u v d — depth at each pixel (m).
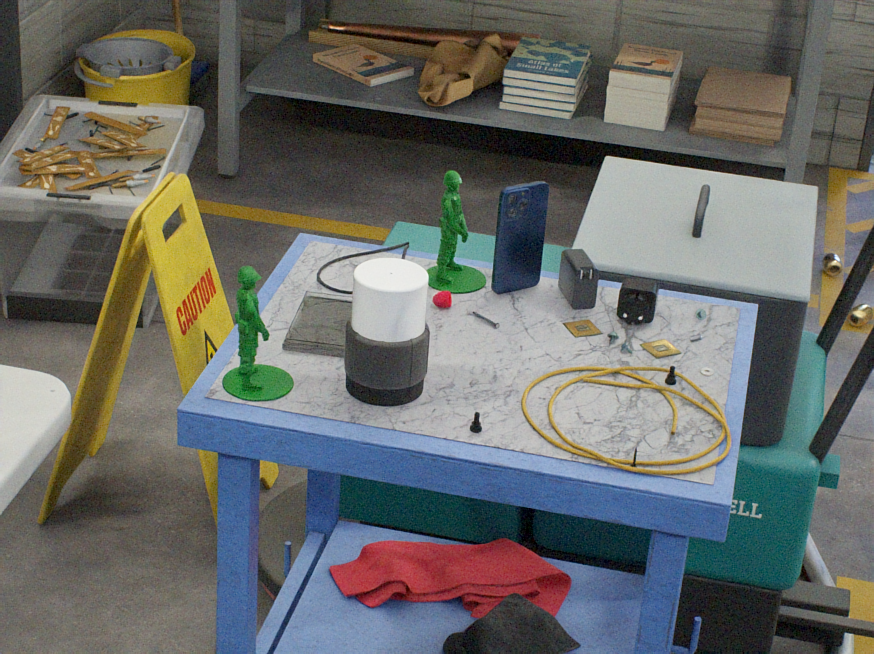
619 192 2.726
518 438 1.982
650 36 4.822
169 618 2.945
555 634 2.354
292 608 2.415
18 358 3.666
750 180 2.802
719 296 2.485
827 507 3.371
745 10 4.738
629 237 2.584
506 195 2.222
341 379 2.072
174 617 2.948
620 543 2.682
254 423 1.980
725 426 2.020
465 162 4.736
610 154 4.852
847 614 2.877
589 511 1.936
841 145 4.842
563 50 4.592
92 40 4.739
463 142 4.858
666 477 1.934
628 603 2.448
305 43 4.837
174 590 3.012
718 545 2.646
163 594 3.001
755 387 2.537
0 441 2.020
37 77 4.421
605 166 2.813
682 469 1.938
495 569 2.480
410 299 1.970
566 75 4.427
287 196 4.467
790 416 2.666
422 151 4.783
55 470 3.094
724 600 2.712
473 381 2.088
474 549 2.530
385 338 1.985
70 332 3.777
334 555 2.502
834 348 3.941
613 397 2.077
